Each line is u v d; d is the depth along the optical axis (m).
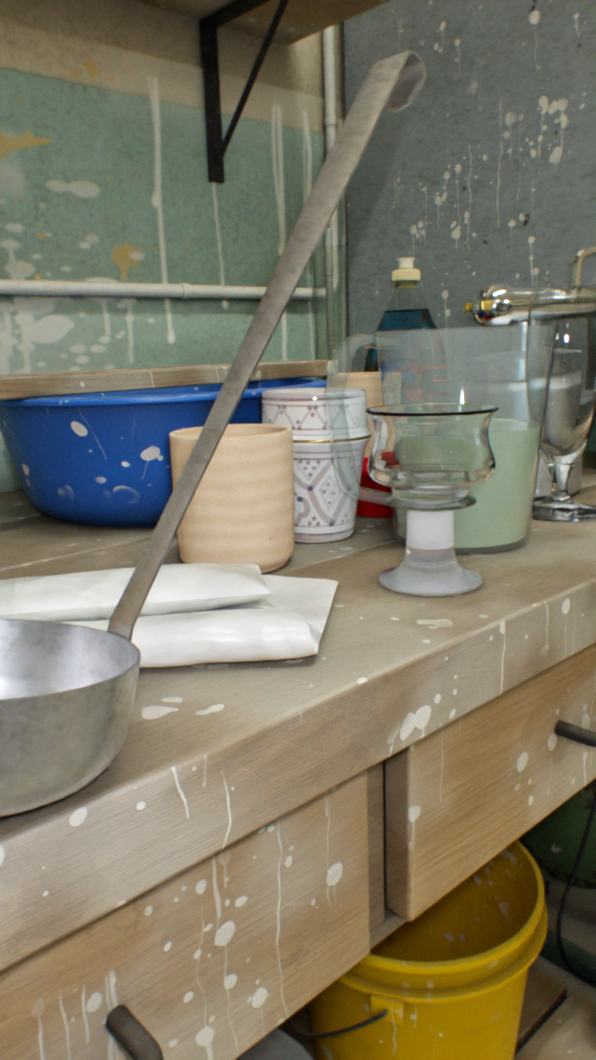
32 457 0.643
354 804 0.400
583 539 0.569
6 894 0.243
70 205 0.853
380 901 0.454
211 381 0.720
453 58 0.946
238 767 0.301
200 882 0.336
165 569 0.417
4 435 0.671
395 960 0.700
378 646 0.382
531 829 1.252
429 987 0.704
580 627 0.475
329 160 0.367
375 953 0.964
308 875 0.384
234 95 0.976
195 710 0.321
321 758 0.333
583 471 0.853
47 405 0.590
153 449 0.610
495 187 0.937
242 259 1.016
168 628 0.355
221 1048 0.360
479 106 0.933
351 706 0.341
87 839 0.260
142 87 0.893
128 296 0.905
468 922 0.928
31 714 0.224
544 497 0.705
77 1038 0.305
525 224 0.917
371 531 0.616
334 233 1.098
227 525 0.492
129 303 0.916
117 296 0.896
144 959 0.322
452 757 0.455
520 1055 0.887
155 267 0.933
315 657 0.371
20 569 0.541
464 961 0.697
